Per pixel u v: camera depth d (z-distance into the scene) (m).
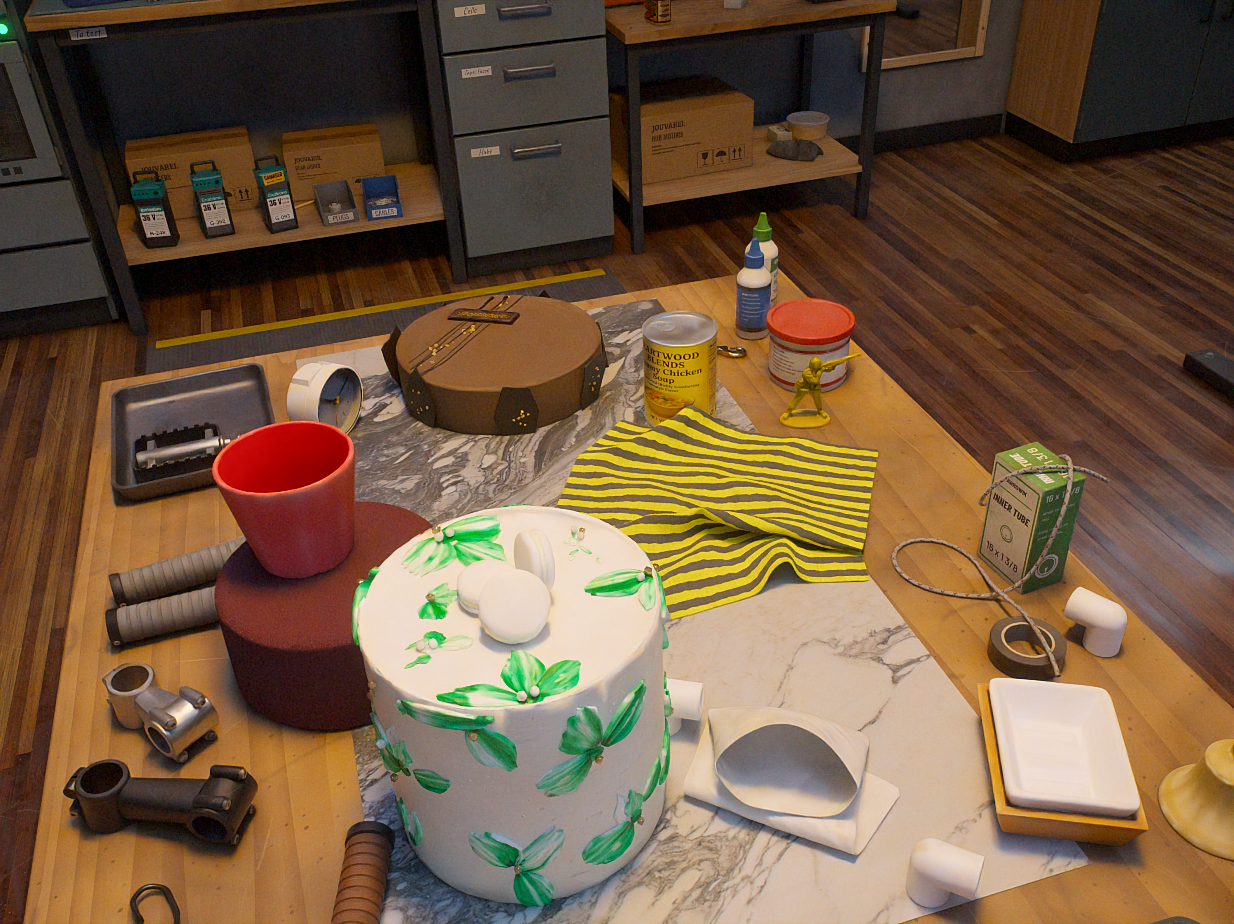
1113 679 0.927
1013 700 0.863
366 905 0.745
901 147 4.418
